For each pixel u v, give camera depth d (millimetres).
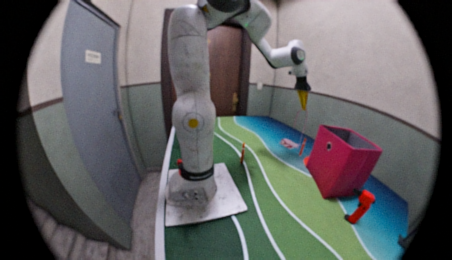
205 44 254
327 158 445
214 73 1465
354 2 309
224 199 430
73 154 332
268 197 456
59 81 201
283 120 1621
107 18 432
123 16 618
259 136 1041
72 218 262
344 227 254
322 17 697
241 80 1541
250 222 353
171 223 309
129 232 673
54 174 177
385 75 362
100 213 433
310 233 280
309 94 1156
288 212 379
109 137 795
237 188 505
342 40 621
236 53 1443
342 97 792
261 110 1823
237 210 385
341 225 267
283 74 1488
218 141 917
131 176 1117
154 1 751
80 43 284
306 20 890
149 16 827
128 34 826
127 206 862
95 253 287
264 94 1732
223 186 493
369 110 561
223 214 368
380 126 478
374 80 467
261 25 304
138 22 809
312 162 570
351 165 322
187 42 223
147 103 1242
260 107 1796
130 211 884
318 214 345
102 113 694
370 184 407
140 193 1188
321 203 391
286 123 1569
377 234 146
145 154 1459
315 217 336
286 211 385
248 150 815
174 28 207
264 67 1559
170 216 333
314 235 269
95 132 598
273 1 1140
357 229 219
